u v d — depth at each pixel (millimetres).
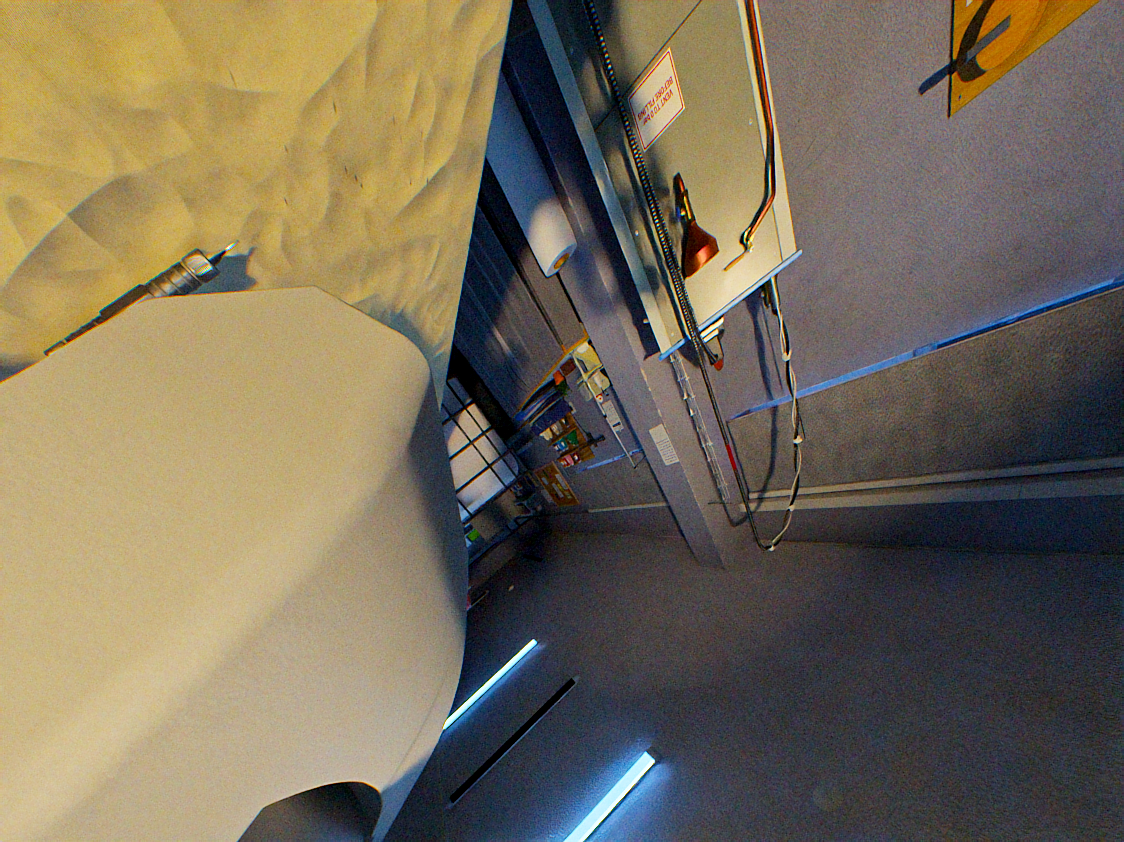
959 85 845
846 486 1725
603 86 831
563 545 5268
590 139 885
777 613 1881
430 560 61
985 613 1301
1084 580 1200
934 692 1213
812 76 991
